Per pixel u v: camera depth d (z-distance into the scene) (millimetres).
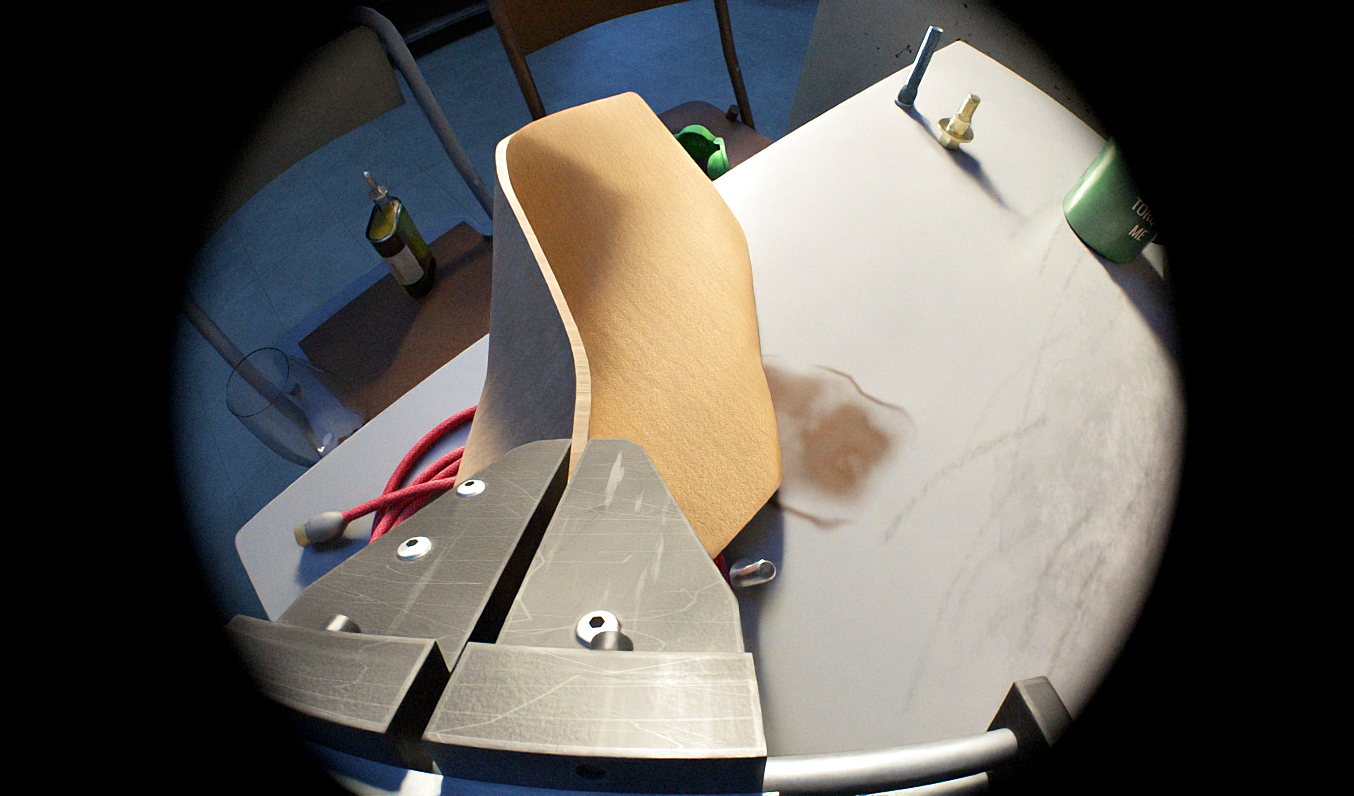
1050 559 216
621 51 1703
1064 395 260
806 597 206
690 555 75
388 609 63
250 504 888
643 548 77
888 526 222
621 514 87
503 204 155
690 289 231
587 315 221
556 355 137
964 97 405
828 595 207
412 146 1406
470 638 59
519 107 1509
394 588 68
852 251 299
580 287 220
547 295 138
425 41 1742
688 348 220
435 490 210
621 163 234
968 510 226
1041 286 298
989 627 201
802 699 187
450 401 239
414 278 556
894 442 240
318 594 66
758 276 286
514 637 59
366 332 563
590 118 226
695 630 60
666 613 63
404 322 572
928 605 206
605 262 225
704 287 234
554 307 135
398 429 231
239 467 921
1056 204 342
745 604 204
